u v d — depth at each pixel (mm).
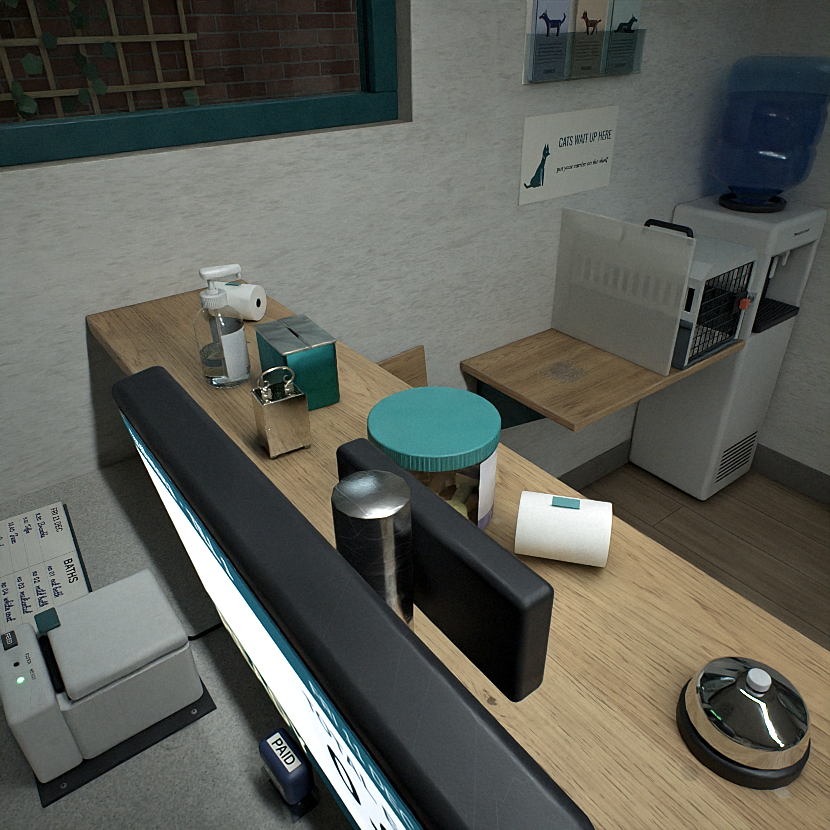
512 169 1583
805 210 1933
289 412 734
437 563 333
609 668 508
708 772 438
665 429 2330
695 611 554
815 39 1891
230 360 876
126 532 1103
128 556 1054
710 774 436
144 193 1111
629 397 1571
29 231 1033
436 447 573
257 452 767
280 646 258
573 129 1643
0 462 1150
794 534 2184
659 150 1889
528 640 296
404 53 1318
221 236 1221
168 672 773
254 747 775
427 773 183
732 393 2083
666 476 2396
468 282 1649
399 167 1391
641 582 583
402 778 185
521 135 1556
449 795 177
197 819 707
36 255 1053
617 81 1674
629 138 1790
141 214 1122
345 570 246
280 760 680
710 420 2171
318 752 333
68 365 1152
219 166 1167
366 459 378
